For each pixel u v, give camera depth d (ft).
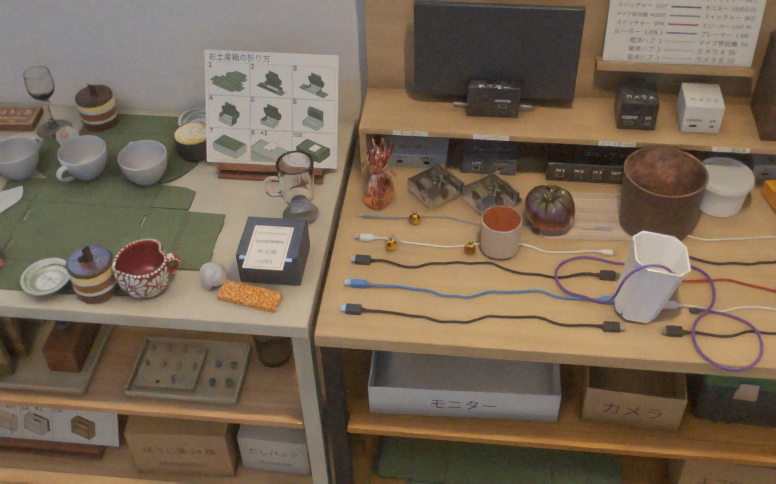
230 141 6.533
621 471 7.316
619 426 6.303
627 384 6.544
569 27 5.951
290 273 5.708
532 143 6.868
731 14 5.926
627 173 5.932
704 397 6.145
